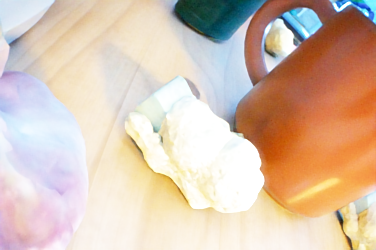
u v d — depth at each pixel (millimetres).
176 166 97
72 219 55
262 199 137
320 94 95
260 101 121
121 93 115
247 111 129
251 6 156
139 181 102
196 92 144
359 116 87
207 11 161
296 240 141
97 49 118
